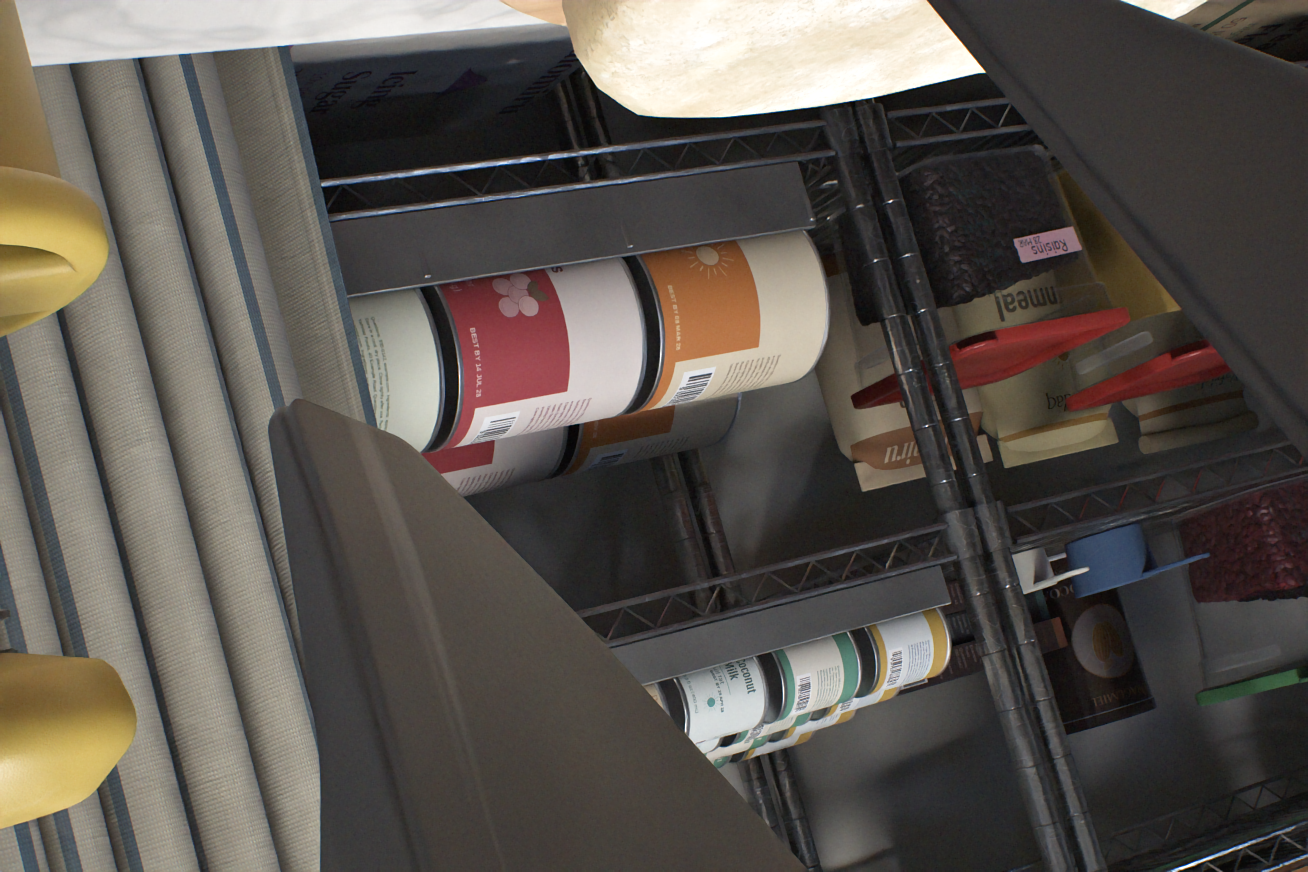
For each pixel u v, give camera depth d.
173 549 1.446
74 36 0.370
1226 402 2.727
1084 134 0.121
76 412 1.439
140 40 0.379
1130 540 2.264
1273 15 2.579
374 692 0.150
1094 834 2.012
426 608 0.159
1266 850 2.275
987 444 2.539
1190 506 2.309
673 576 2.478
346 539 0.157
